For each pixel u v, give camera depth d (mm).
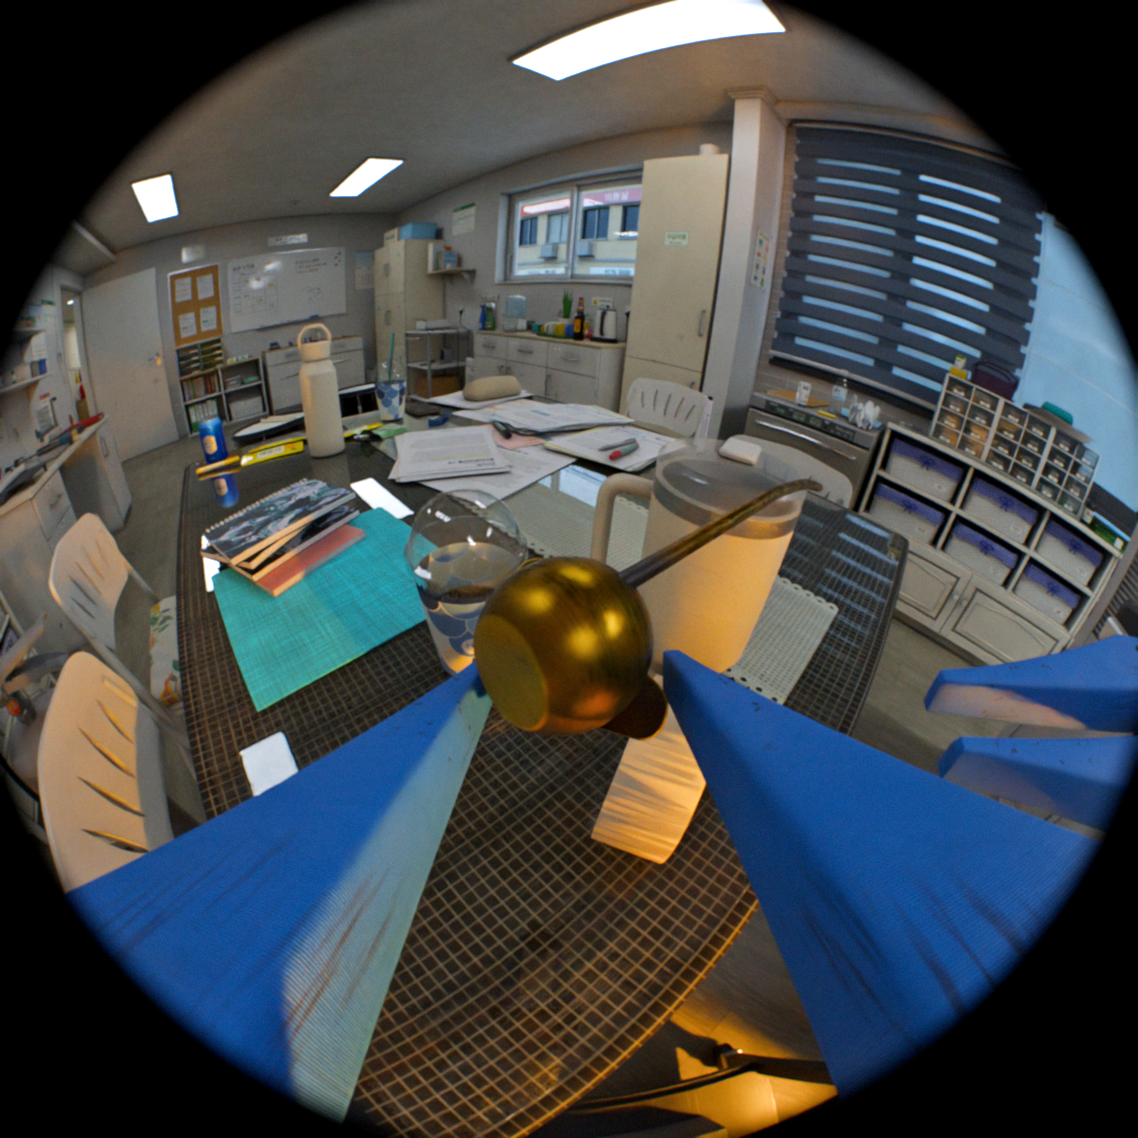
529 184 2576
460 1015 158
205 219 2263
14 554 692
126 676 470
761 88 983
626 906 232
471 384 1253
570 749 343
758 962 610
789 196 1491
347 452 903
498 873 248
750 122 1155
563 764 330
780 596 543
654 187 1680
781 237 1647
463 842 265
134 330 2450
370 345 4793
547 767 326
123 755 280
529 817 288
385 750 50
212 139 1003
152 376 2861
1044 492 979
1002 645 1235
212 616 420
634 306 2118
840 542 699
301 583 485
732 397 2016
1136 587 395
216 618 419
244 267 3123
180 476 2558
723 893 235
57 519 917
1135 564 408
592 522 676
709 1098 271
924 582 1489
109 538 595
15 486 671
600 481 822
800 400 1537
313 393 773
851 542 704
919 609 1543
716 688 67
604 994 177
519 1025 157
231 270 3031
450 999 167
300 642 402
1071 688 50
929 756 1033
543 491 762
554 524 662
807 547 670
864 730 1155
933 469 1343
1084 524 863
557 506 715
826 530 735
